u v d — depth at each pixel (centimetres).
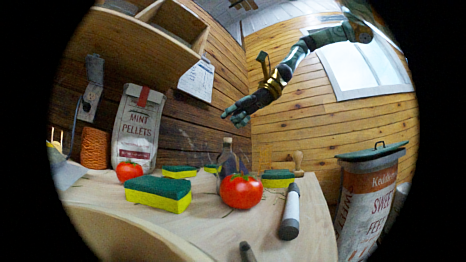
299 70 84.5
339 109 59.7
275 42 105.0
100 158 13.1
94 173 9.2
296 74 86.1
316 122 71.0
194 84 52.5
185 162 46.4
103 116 19.9
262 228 7.2
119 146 17.6
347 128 54.0
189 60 26.7
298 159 27.2
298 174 24.8
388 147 13.2
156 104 27.2
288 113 86.6
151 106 25.7
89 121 13.3
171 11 20.9
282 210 10.1
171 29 29.1
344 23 10.2
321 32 19.0
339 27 12.7
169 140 41.7
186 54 24.3
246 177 12.2
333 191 51.3
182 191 10.5
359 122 47.2
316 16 68.3
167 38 18.0
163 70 28.9
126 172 11.6
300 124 78.9
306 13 77.0
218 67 76.0
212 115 65.2
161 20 23.3
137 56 20.1
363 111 44.9
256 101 25.3
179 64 27.7
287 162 79.7
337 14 45.5
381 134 30.9
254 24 134.3
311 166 67.4
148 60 23.1
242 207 10.6
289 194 11.7
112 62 17.3
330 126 63.4
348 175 32.4
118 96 24.7
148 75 29.5
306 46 24.9
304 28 79.9
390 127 23.3
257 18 133.6
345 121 55.7
